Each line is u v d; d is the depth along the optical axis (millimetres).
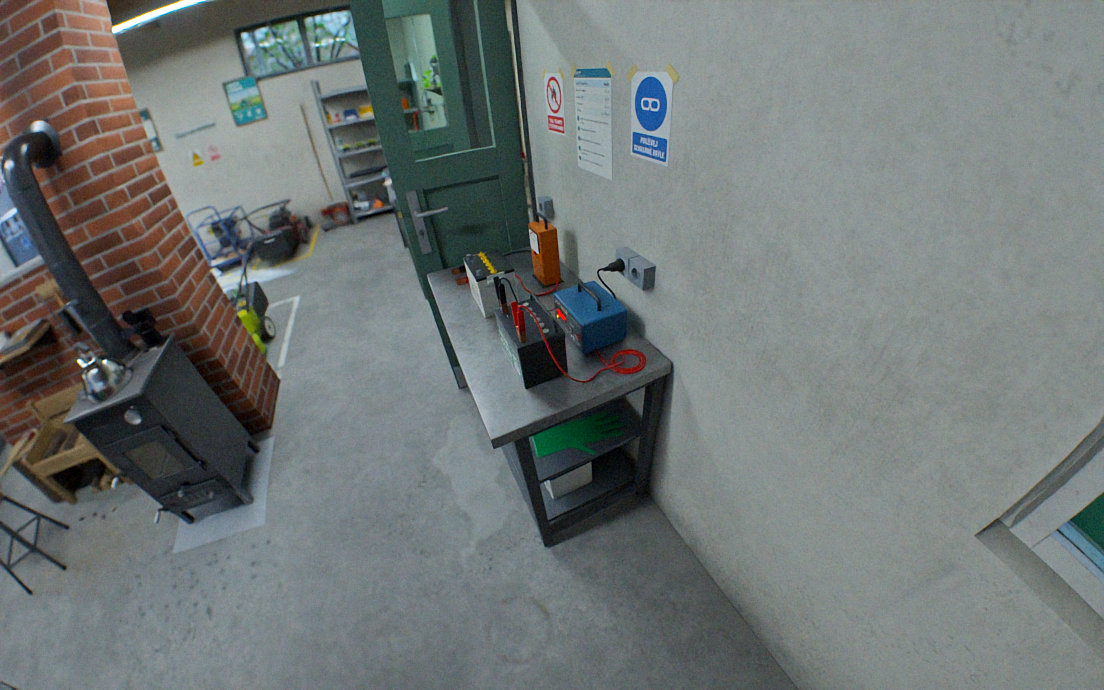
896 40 338
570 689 982
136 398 1009
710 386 935
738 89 577
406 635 1110
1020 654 316
